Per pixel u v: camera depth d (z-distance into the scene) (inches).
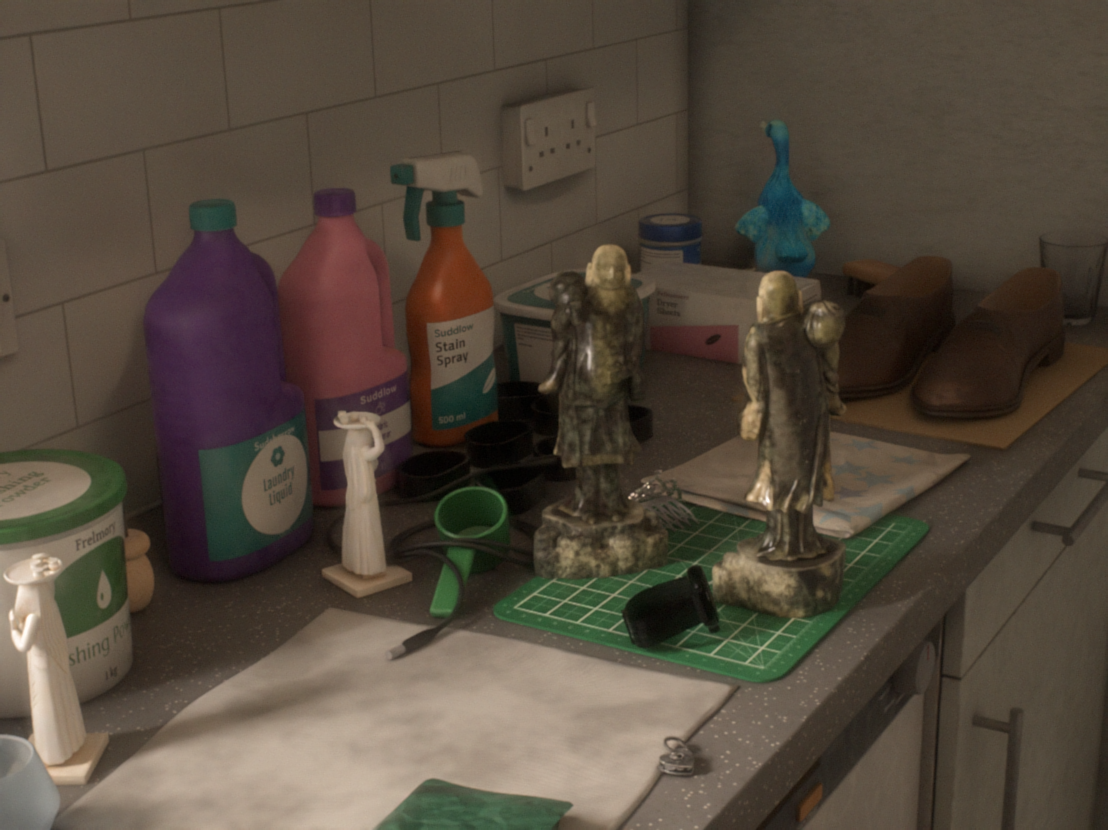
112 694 42.27
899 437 58.81
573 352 46.82
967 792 60.03
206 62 53.53
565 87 72.37
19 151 47.64
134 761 39.00
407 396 55.24
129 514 53.44
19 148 47.63
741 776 37.82
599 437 47.67
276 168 57.18
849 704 42.66
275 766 38.69
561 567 47.90
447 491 54.41
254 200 56.47
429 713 40.89
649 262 74.76
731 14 79.81
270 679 42.72
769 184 76.93
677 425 60.63
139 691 42.39
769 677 42.04
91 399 51.47
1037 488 55.75
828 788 50.13
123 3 50.15
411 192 56.24
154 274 52.98
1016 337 62.48
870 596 46.59
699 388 64.64
